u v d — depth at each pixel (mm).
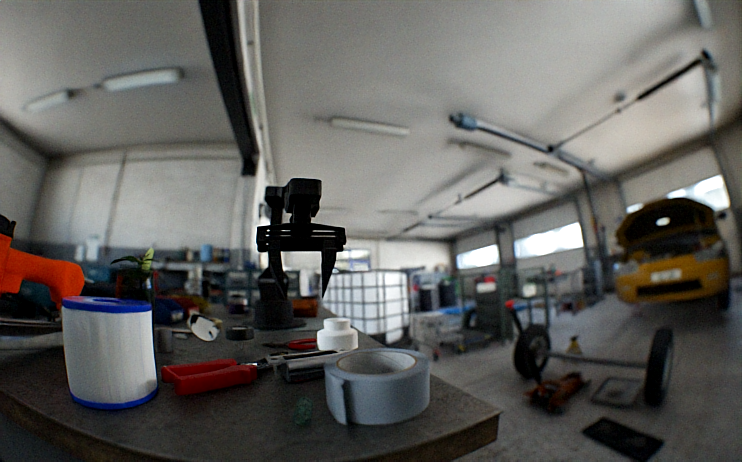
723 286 699
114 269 2384
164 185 3196
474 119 3168
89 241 2550
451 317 5868
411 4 1616
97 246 2599
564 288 6506
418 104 3085
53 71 1004
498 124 3412
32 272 136
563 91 2418
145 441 94
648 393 592
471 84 2625
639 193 4023
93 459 61
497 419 163
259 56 1954
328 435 156
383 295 3248
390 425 171
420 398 190
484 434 156
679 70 1034
